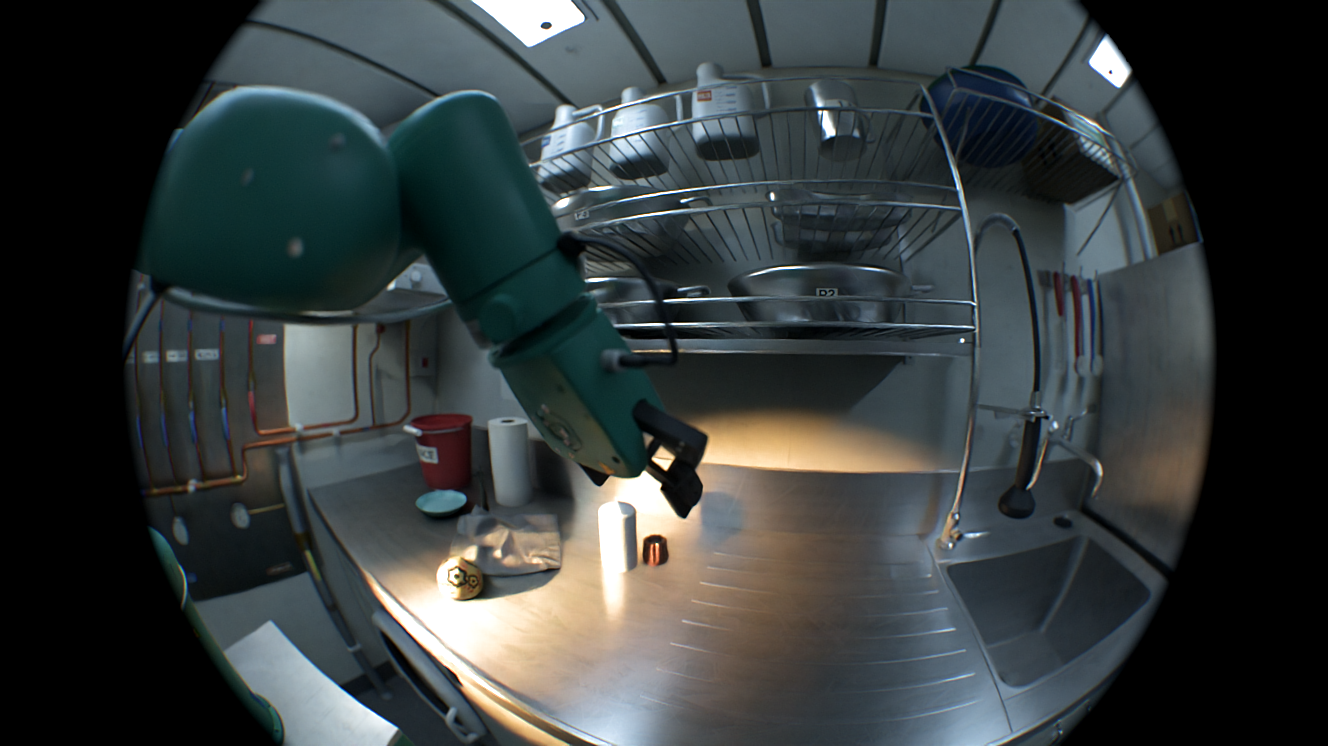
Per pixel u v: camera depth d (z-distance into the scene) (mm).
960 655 218
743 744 193
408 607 341
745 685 286
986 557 408
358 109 537
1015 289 495
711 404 765
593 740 194
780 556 599
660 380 806
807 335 687
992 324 527
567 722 219
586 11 464
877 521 620
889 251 560
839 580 489
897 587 426
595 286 544
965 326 331
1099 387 370
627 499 832
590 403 168
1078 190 292
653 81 756
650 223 572
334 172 52
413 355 1004
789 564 567
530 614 411
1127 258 265
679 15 500
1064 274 416
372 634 630
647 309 578
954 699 151
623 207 547
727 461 755
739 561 594
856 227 475
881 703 202
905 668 244
